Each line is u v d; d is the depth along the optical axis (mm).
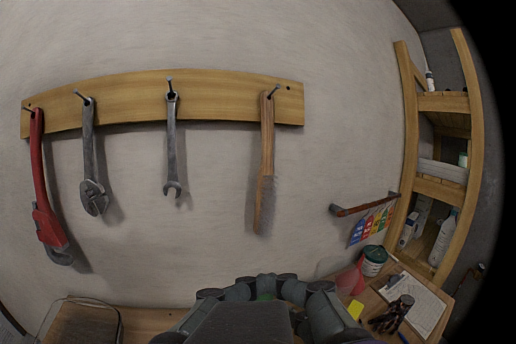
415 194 527
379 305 238
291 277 95
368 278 358
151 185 293
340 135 339
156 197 298
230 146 302
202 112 264
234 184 317
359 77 320
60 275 292
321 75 303
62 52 202
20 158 223
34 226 257
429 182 306
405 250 398
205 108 264
